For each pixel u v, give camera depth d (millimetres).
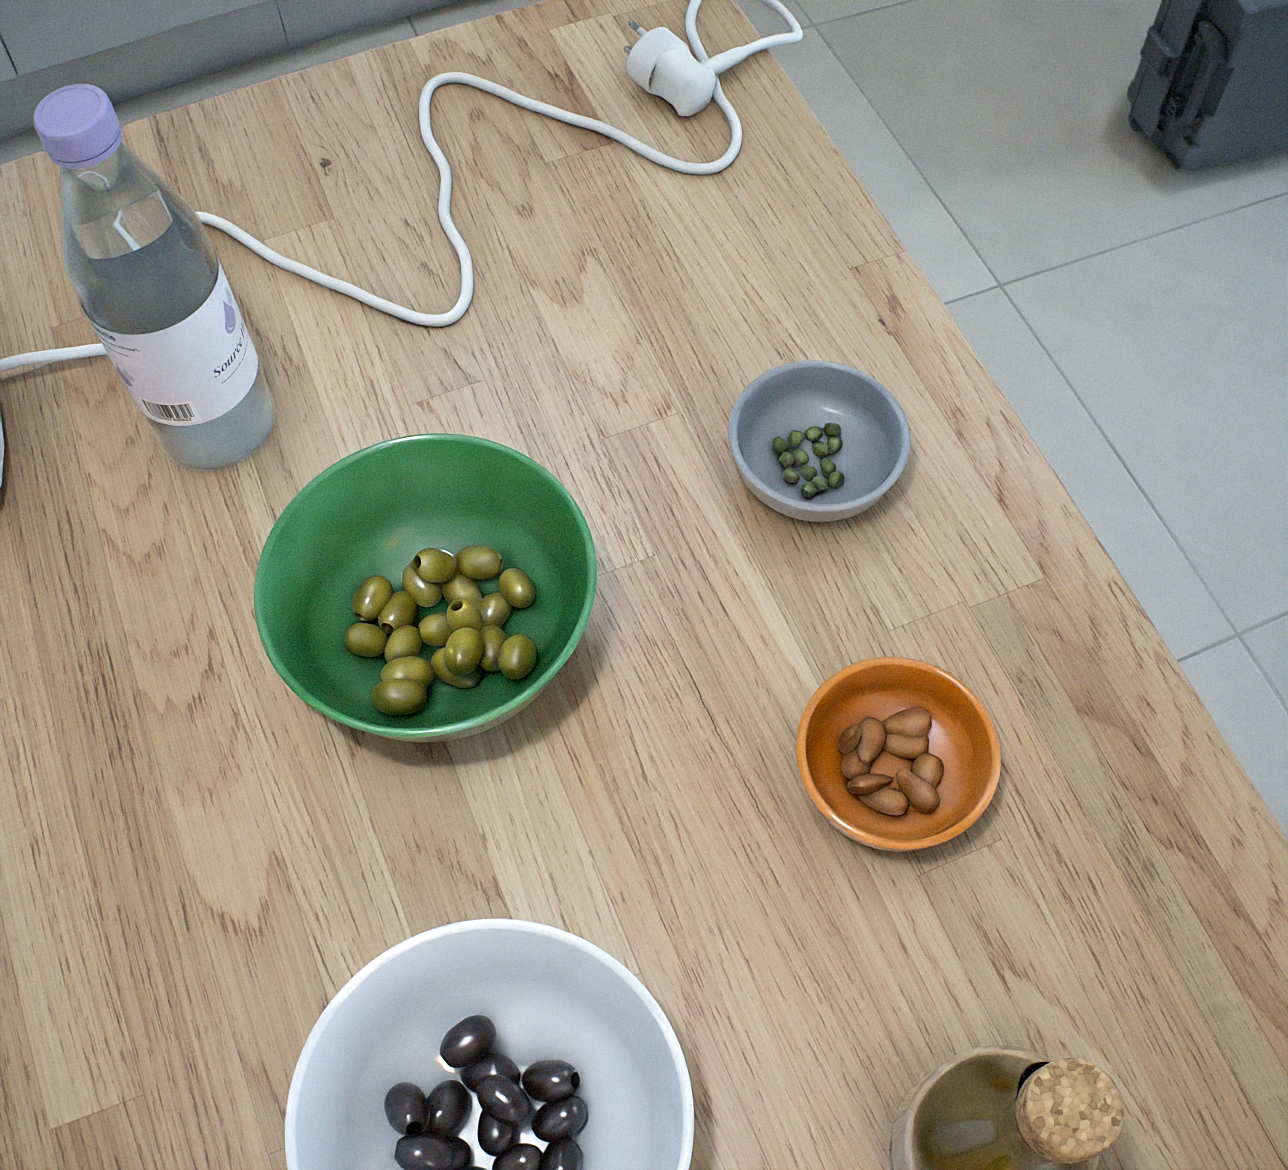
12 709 627
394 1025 530
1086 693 632
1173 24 1846
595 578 585
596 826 602
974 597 656
